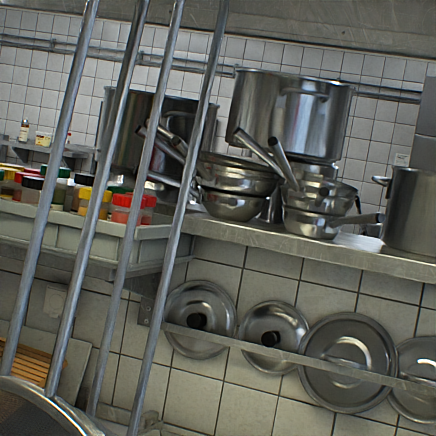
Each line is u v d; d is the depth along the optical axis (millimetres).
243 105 2420
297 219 2275
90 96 7834
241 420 2524
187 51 7520
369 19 2413
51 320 2722
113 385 2657
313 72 7160
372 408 2398
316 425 2451
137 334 2626
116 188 2411
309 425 2458
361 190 7054
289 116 2363
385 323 2381
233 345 2473
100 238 2208
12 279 2764
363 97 7030
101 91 7797
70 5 2670
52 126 7969
